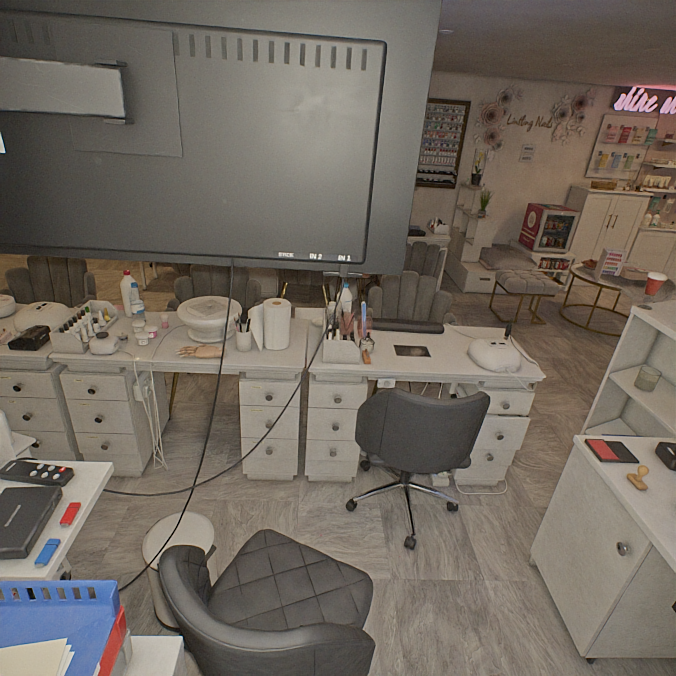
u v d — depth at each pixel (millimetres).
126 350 1993
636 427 2212
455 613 1779
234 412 2851
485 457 2276
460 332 2380
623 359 2065
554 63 3690
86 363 1952
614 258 4290
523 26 2432
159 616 1645
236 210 966
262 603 1280
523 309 4811
